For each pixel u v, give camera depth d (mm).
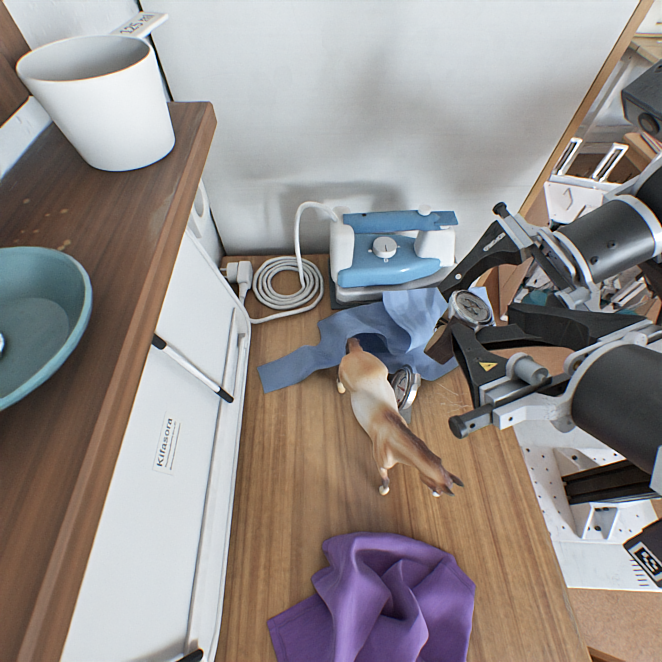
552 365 1469
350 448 443
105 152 189
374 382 359
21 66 171
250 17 363
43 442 114
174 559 283
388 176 533
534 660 330
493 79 423
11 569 94
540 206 1414
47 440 114
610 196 268
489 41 390
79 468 110
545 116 463
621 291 1380
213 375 393
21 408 121
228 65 400
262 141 478
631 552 180
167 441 295
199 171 225
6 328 135
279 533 389
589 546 701
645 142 1672
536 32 384
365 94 433
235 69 404
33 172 202
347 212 497
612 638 969
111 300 148
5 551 97
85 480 109
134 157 197
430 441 449
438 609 343
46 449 113
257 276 597
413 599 327
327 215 593
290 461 433
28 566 95
